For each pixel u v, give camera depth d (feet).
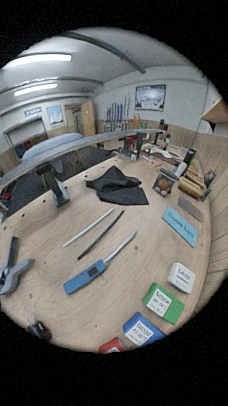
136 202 0.855
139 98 4.815
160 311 0.177
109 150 1.241
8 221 0.754
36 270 0.436
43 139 8.632
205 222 0.523
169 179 0.726
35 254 0.530
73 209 0.880
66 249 0.586
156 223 0.673
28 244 0.586
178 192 0.902
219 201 0.462
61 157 10.665
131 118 6.568
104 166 1.502
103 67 3.315
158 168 1.361
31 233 0.671
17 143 5.986
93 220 0.773
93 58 2.300
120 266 0.480
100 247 0.594
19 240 0.599
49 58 1.373
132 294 0.333
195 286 0.208
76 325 0.194
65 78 3.522
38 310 0.216
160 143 2.821
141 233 0.635
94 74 4.227
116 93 5.968
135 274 0.425
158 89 3.320
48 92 5.460
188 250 0.424
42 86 3.811
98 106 8.669
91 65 2.995
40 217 0.816
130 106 5.889
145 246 0.553
